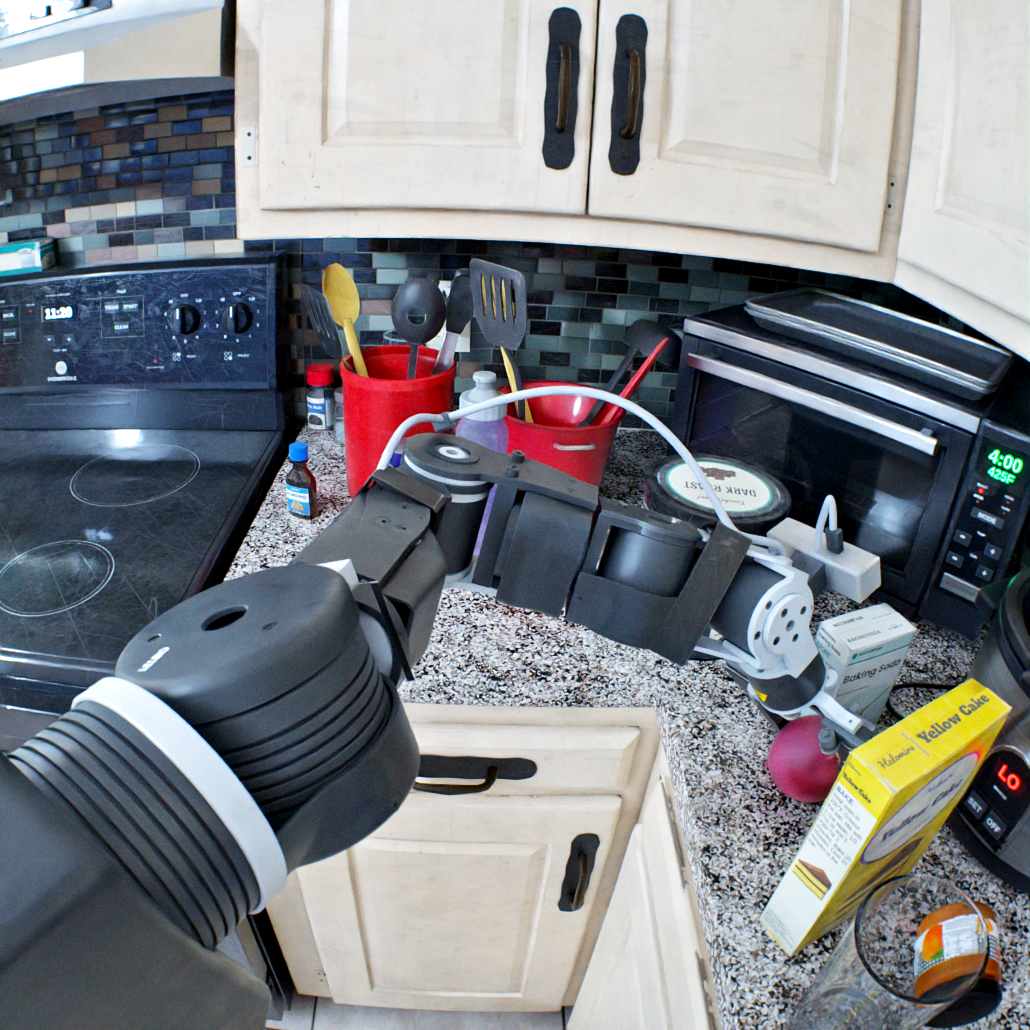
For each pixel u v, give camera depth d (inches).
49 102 38.14
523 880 35.37
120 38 22.64
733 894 19.85
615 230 32.00
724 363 33.12
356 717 10.69
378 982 42.15
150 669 9.95
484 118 28.96
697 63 27.46
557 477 18.78
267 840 8.91
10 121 38.46
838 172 29.42
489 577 19.22
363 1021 45.80
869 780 14.84
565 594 18.24
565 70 26.60
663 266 44.95
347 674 10.57
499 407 31.19
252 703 9.47
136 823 7.82
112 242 43.69
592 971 36.90
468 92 28.40
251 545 35.85
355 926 38.01
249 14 26.95
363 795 10.42
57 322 42.31
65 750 8.16
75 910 5.78
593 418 38.25
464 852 34.18
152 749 8.51
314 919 37.79
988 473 26.72
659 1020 23.34
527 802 32.60
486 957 39.73
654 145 29.35
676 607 18.10
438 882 35.50
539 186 30.38
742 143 29.12
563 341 47.42
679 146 29.45
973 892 18.70
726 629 18.50
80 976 5.91
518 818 32.72
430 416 18.48
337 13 26.67
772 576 17.94
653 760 31.97
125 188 41.99
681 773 24.45
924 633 31.08
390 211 31.66
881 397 29.56
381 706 11.30
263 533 36.86
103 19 26.30
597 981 35.24
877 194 29.78
